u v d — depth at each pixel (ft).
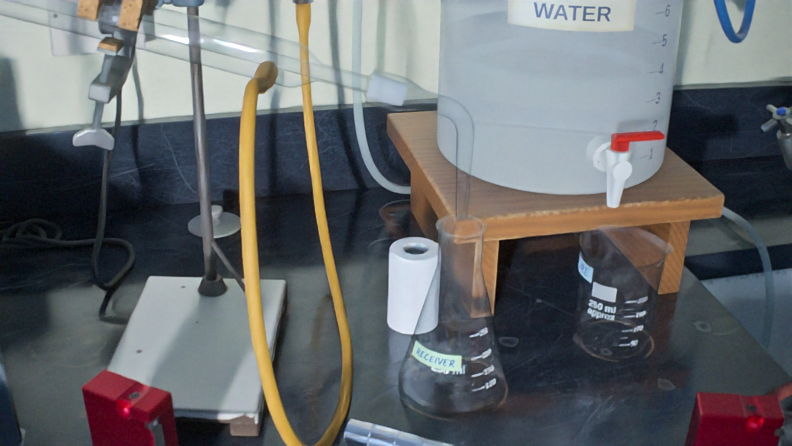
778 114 3.344
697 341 2.767
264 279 3.090
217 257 3.217
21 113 3.366
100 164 3.441
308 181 3.645
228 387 2.443
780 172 3.889
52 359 2.668
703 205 2.829
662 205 2.797
